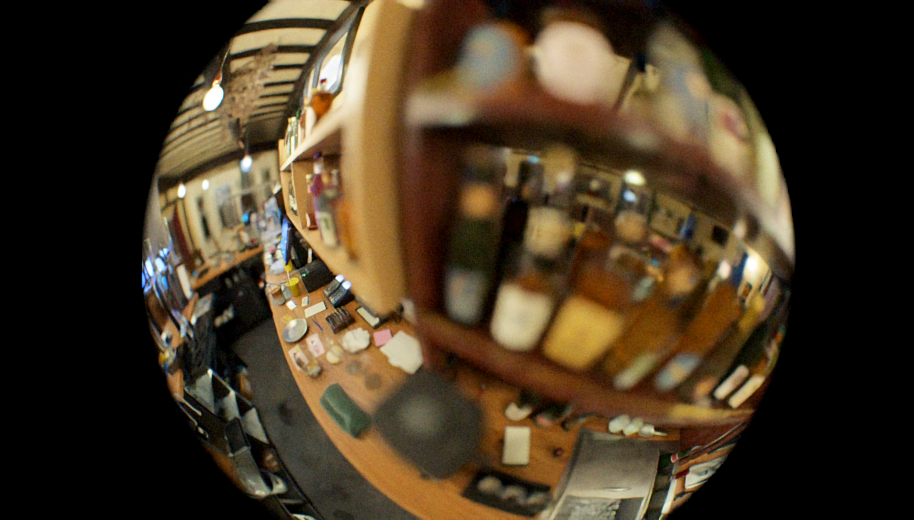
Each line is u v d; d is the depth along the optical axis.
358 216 0.243
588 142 0.169
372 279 0.297
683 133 0.051
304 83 0.709
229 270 1.104
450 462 0.128
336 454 0.618
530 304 0.240
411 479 0.252
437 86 0.149
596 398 0.200
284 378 0.992
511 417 0.443
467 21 0.142
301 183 0.585
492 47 0.123
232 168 1.704
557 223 0.208
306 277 0.833
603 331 0.199
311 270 0.866
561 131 0.159
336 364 0.553
